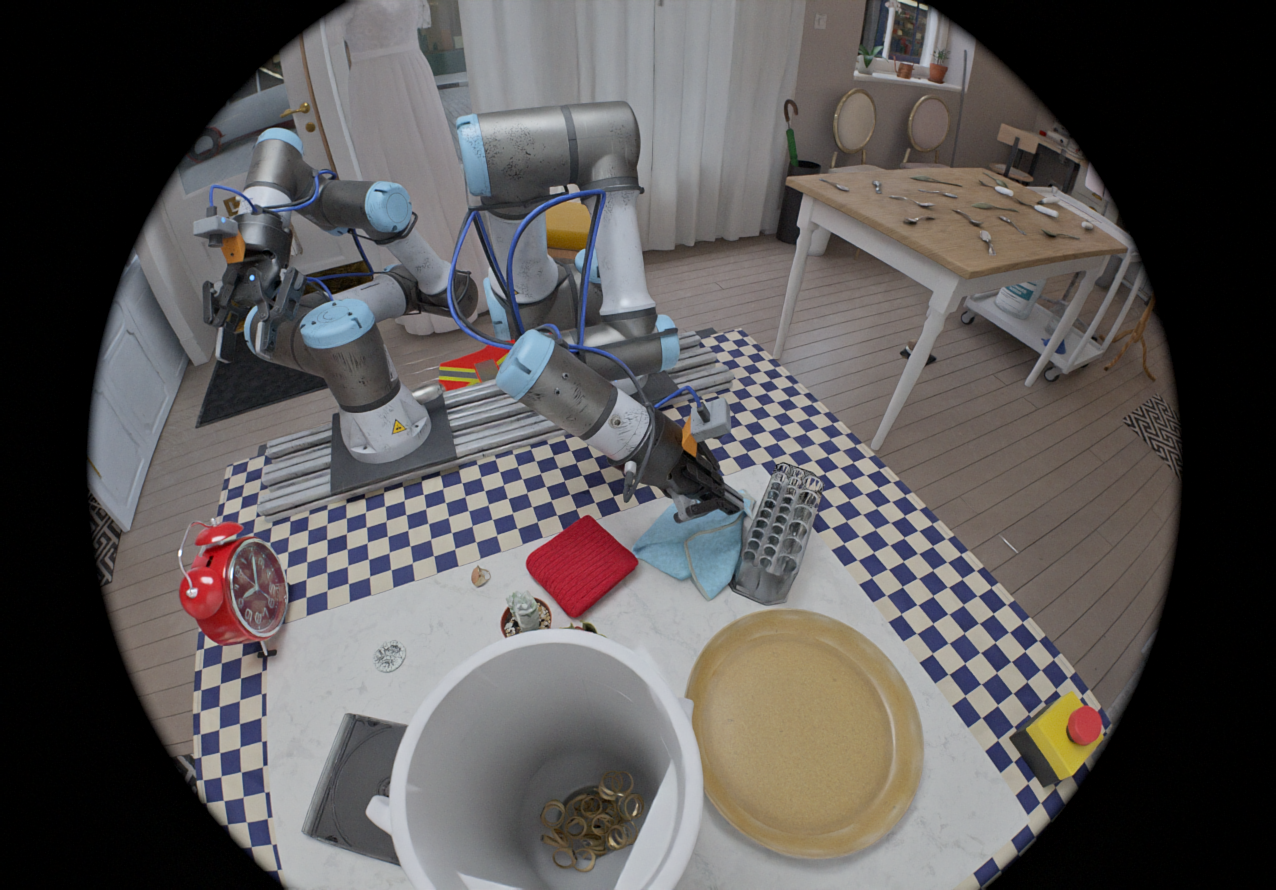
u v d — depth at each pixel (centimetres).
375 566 59.3
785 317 198.7
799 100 257.0
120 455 150.6
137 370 171.6
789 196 284.5
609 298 49.9
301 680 49.0
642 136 237.3
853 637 50.6
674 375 84.6
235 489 67.9
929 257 122.9
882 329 233.4
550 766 40.0
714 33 214.5
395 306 75.4
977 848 37.3
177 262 201.6
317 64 160.6
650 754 30.8
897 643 52.2
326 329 53.3
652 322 50.7
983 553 143.8
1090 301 270.4
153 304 192.2
